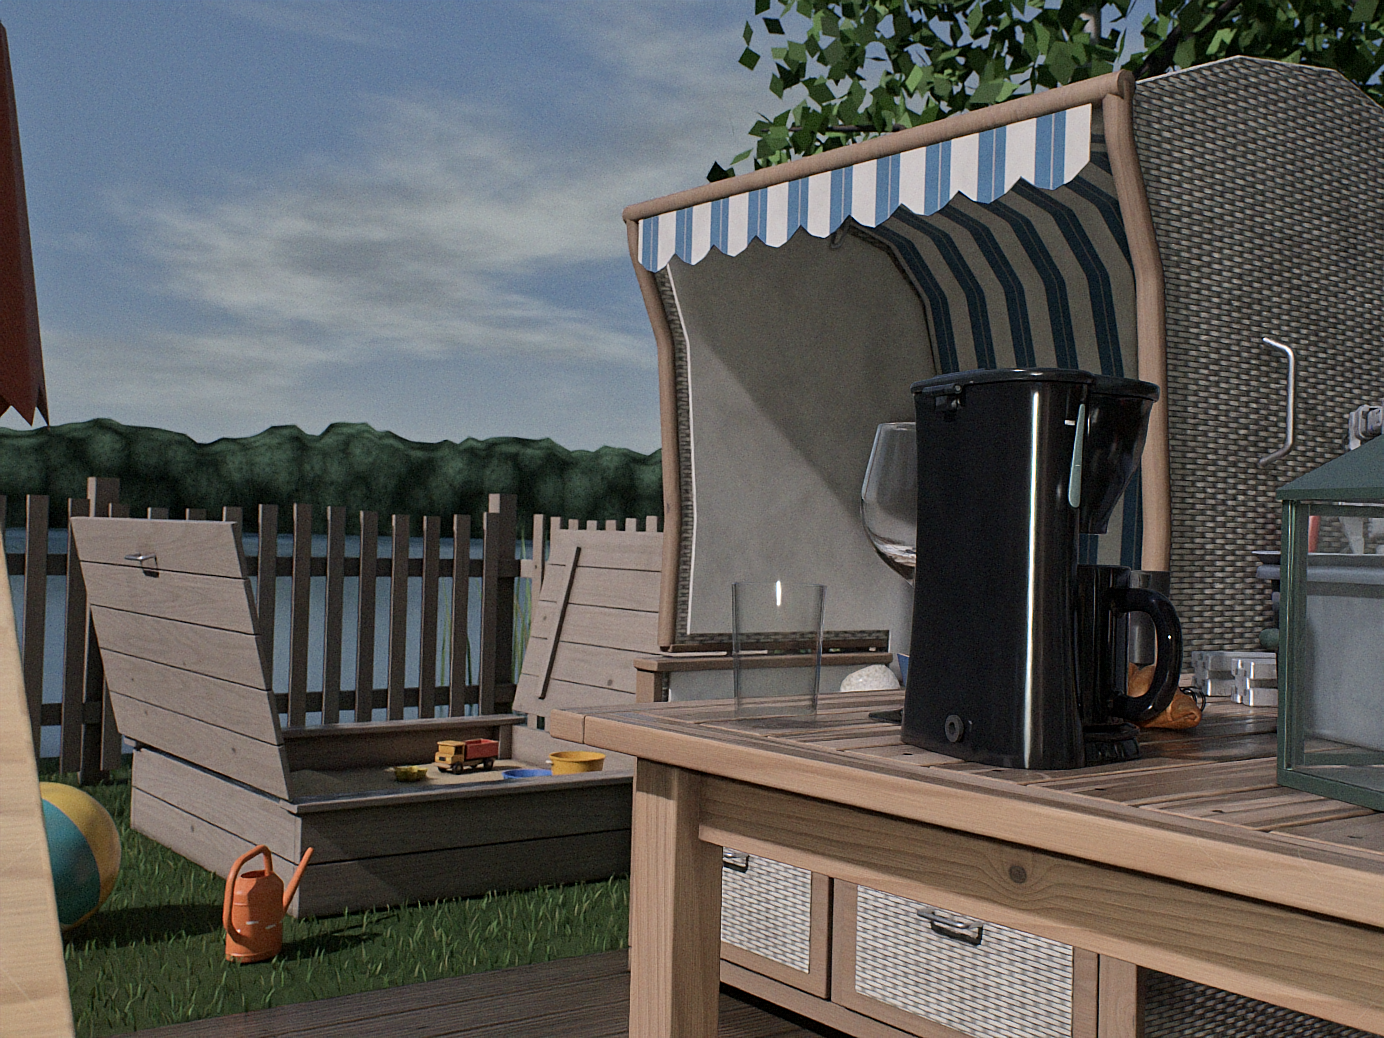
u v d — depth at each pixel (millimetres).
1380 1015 776
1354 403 2449
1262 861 745
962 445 1039
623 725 1162
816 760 997
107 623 4245
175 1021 2738
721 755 1069
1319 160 2387
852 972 2576
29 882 533
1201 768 1011
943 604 1056
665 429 3111
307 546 5501
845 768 973
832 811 1089
